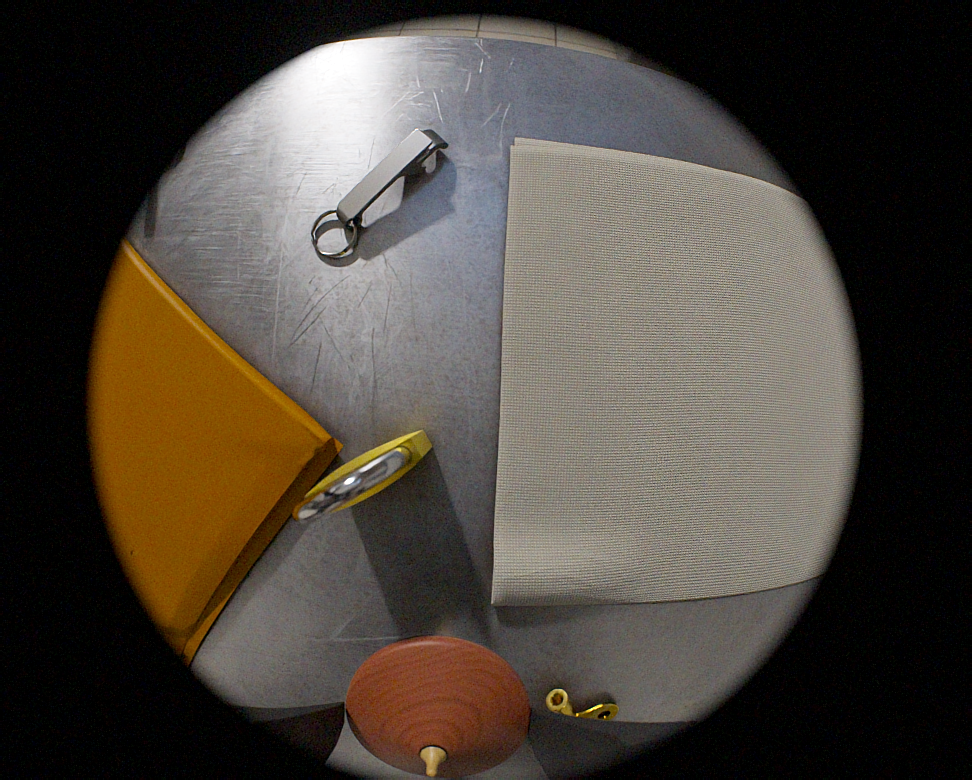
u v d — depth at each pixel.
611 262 0.171
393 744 0.114
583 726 0.093
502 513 0.169
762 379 0.171
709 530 0.171
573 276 0.170
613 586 0.166
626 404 0.171
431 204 0.172
